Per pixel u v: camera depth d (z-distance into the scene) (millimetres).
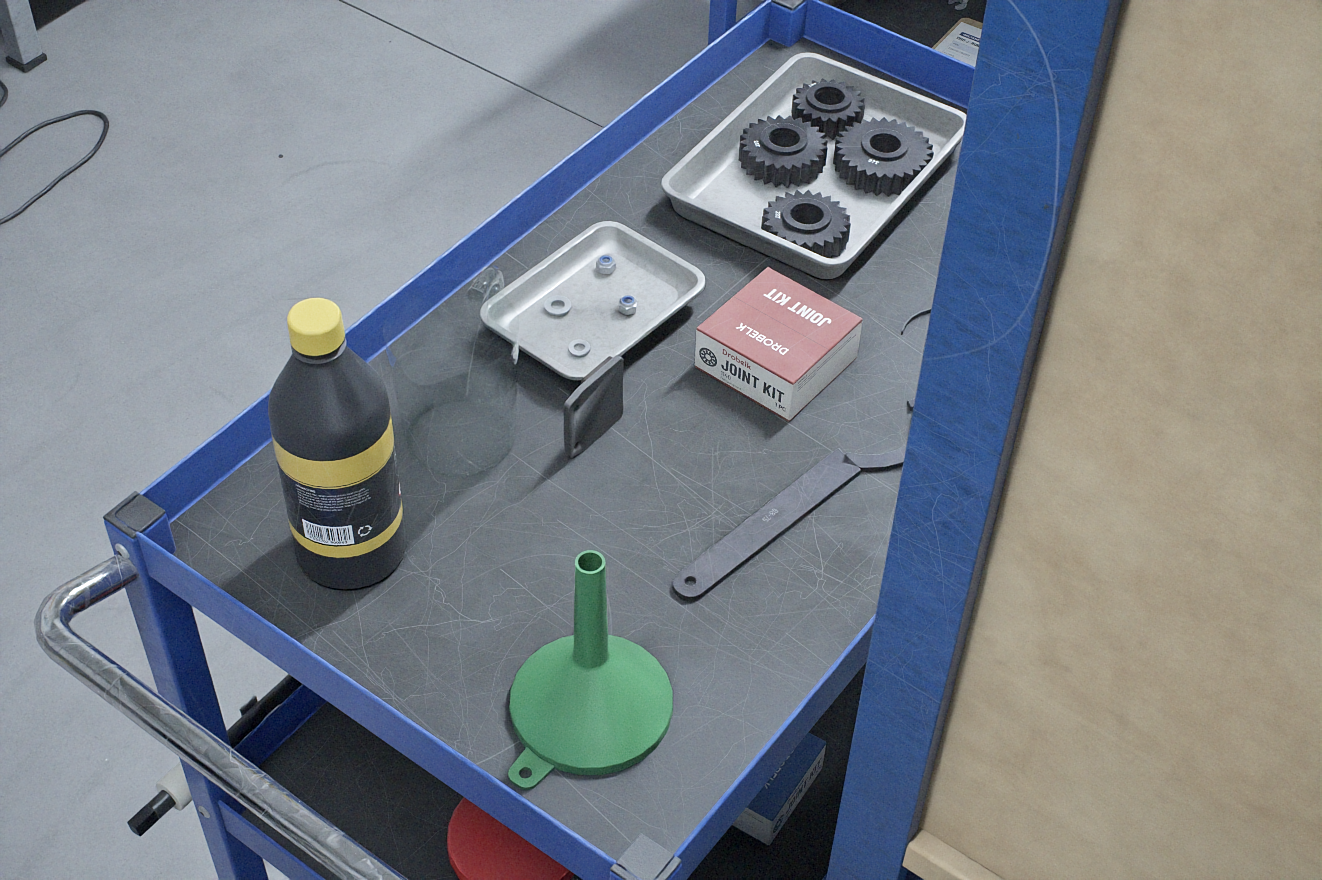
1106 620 760
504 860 1298
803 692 1105
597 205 1418
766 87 1481
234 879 1444
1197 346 641
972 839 926
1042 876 906
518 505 1203
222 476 1213
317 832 995
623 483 1219
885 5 2771
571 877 1301
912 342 1320
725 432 1254
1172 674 754
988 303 673
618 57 2947
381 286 2554
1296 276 597
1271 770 751
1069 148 607
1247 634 712
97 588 1128
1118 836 846
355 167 2735
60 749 2014
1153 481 694
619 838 1033
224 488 1207
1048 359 690
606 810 1045
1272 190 583
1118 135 608
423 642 1124
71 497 2270
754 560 1176
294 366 1037
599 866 990
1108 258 642
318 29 2982
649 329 1287
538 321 1311
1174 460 681
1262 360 627
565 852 1007
